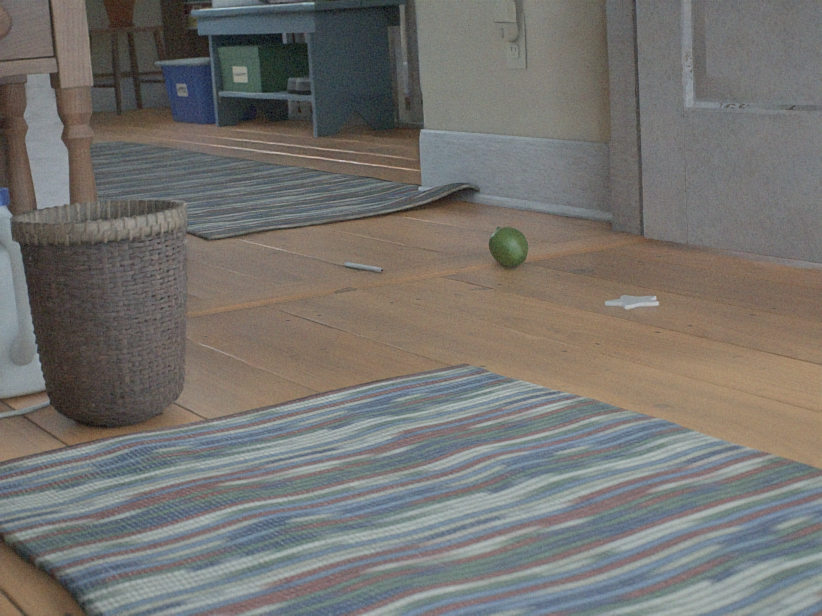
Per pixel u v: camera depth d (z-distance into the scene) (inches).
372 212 132.96
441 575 49.29
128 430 69.85
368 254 113.87
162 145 219.53
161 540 54.31
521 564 49.79
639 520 53.14
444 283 100.53
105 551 53.29
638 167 112.39
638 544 50.92
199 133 236.75
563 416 66.48
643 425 64.13
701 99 104.15
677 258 104.10
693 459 59.38
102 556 52.77
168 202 72.51
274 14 221.80
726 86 101.73
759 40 98.45
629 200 114.51
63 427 71.10
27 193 85.65
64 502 59.29
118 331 68.18
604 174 122.14
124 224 67.12
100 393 68.89
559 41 125.82
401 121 224.47
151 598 48.71
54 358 69.42
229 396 74.71
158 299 69.17
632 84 111.51
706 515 53.21
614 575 48.44
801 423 64.18
